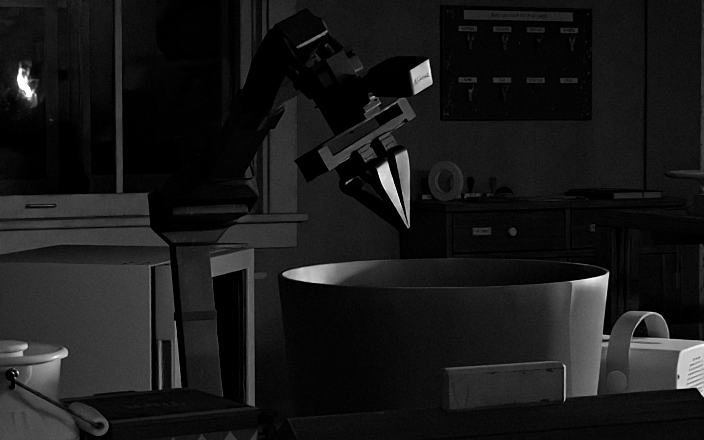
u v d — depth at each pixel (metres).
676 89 6.228
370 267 1.786
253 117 1.857
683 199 6.077
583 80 6.288
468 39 6.076
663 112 6.304
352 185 1.780
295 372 1.614
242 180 1.961
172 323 3.479
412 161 6.057
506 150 6.200
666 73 6.281
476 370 1.168
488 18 6.124
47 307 3.545
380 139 1.778
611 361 1.718
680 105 6.209
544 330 1.538
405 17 6.020
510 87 6.173
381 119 1.834
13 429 1.345
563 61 6.252
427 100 6.068
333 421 1.129
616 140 6.376
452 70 6.080
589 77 6.297
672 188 6.266
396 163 1.773
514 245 5.837
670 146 6.270
